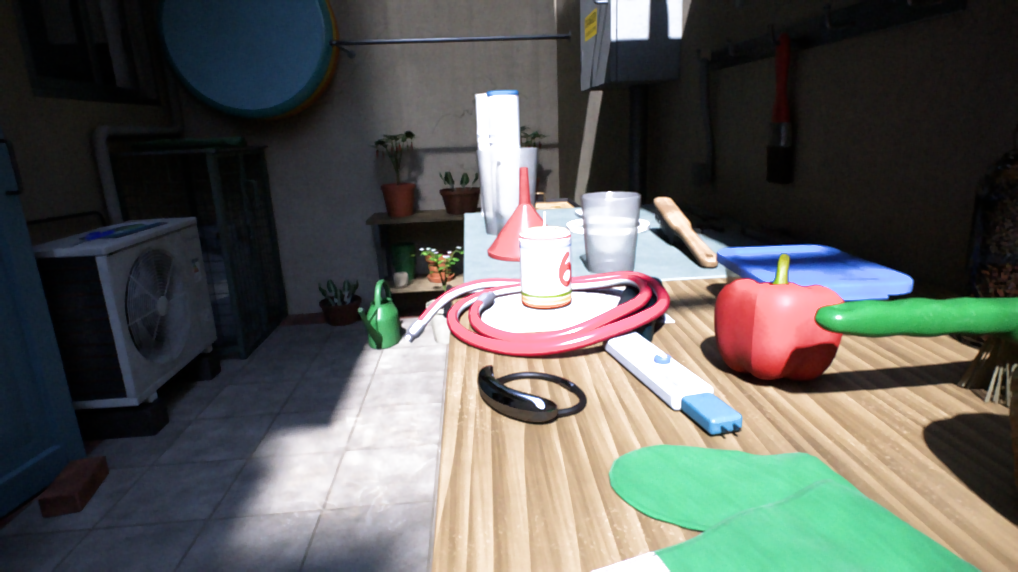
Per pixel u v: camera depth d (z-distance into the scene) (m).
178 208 2.979
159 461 1.840
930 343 0.465
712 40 1.163
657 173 1.549
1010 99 0.536
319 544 1.438
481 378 0.394
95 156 2.315
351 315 3.080
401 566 1.354
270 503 1.607
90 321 1.847
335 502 1.600
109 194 2.353
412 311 3.277
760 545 0.238
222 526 1.519
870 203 0.732
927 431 0.337
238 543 1.453
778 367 0.383
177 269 2.224
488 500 0.290
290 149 3.083
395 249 3.095
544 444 0.339
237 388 2.356
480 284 0.643
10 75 1.923
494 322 0.556
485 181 1.201
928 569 0.218
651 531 0.264
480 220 1.184
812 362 0.385
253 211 2.889
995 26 0.547
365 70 3.014
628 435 0.345
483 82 3.077
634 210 1.136
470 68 3.053
